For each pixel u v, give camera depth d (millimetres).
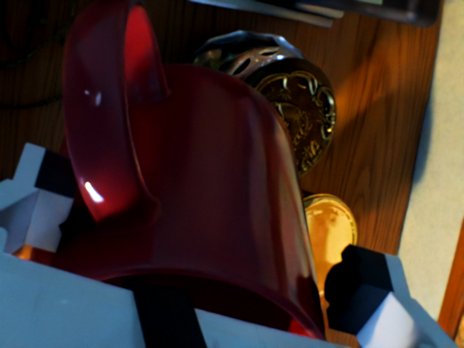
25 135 458
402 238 693
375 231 667
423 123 666
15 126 453
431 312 664
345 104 601
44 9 440
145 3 477
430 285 665
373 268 188
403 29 613
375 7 394
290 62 447
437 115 652
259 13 488
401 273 191
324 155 604
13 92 445
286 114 456
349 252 194
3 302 121
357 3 405
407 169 667
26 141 460
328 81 468
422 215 672
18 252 479
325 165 608
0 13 421
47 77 455
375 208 658
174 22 493
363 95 609
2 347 114
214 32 513
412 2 373
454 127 637
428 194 665
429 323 177
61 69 459
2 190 155
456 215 638
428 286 667
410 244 685
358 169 631
